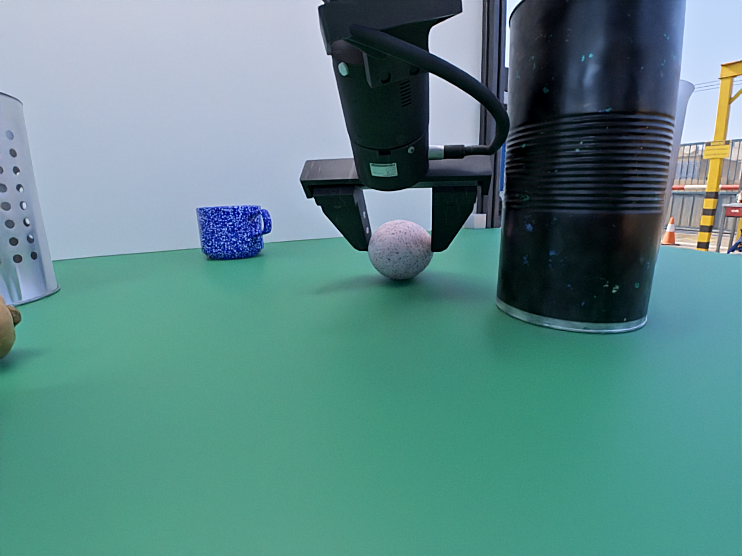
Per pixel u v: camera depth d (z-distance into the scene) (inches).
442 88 29.15
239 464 4.11
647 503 3.36
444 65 5.55
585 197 7.21
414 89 7.41
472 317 9.01
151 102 20.28
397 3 5.31
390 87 7.14
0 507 3.37
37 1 16.84
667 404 5.00
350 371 6.35
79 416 5.01
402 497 3.61
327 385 5.88
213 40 21.04
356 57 7.02
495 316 9.04
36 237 11.41
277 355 7.05
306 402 5.40
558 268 7.80
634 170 6.88
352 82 7.23
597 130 6.85
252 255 19.24
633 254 7.30
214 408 5.25
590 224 7.27
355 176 10.26
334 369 6.43
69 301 11.11
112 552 2.98
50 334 8.25
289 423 4.89
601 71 6.59
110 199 20.34
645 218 7.15
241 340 7.82
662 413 4.80
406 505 3.51
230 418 5.01
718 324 7.99
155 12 19.38
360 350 7.22
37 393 5.61
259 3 21.74
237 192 23.57
